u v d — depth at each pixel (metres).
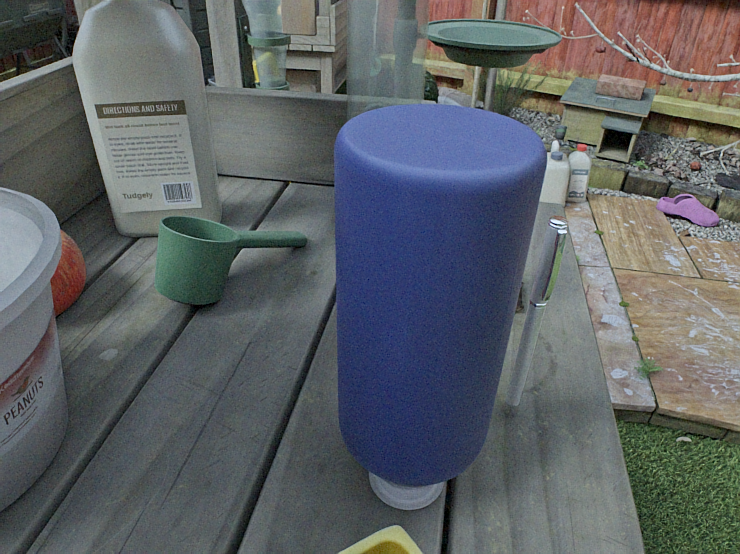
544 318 0.419
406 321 0.188
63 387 0.310
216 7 0.839
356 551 0.174
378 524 0.276
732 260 1.842
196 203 0.496
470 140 0.179
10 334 0.232
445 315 0.184
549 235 0.263
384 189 0.164
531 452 0.314
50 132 0.494
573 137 2.664
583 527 0.275
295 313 0.419
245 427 0.327
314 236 0.517
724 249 1.904
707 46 2.551
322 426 0.328
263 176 0.616
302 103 0.559
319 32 1.984
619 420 1.350
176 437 0.319
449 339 0.191
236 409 0.338
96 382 0.354
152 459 0.306
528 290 0.450
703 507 1.154
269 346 0.387
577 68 2.900
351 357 0.217
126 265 0.471
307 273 0.465
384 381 0.209
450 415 0.215
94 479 0.294
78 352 0.378
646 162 2.478
